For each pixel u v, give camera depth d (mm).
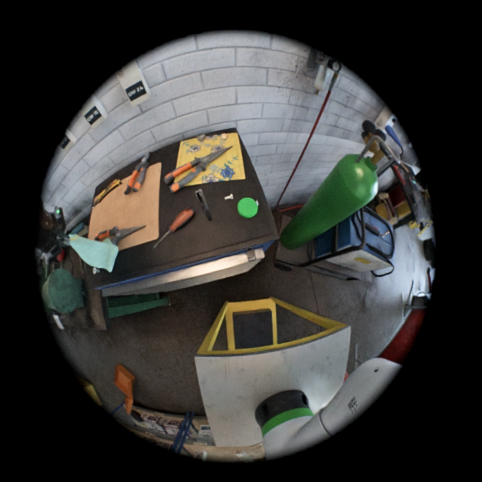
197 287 1256
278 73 246
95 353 1006
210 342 350
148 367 1049
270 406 202
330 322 344
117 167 428
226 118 423
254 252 357
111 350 1055
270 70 237
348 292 1211
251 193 359
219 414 218
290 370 250
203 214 347
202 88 280
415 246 1298
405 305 1072
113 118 231
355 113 349
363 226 469
